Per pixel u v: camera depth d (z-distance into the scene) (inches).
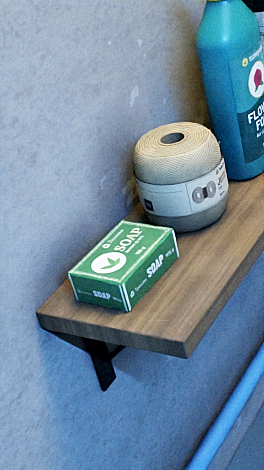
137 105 32.70
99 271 27.62
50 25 27.58
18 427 28.59
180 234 30.81
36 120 27.53
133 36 31.90
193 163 29.07
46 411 29.87
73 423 31.43
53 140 28.42
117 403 33.99
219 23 30.03
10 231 27.05
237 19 30.17
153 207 30.27
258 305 45.47
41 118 27.74
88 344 31.48
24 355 28.41
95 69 30.03
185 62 35.55
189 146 29.35
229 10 30.05
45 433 29.97
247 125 31.83
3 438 27.96
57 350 30.01
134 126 32.69
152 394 36.42
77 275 27.76
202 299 27.14
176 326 26.24
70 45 28.62
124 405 34.49
